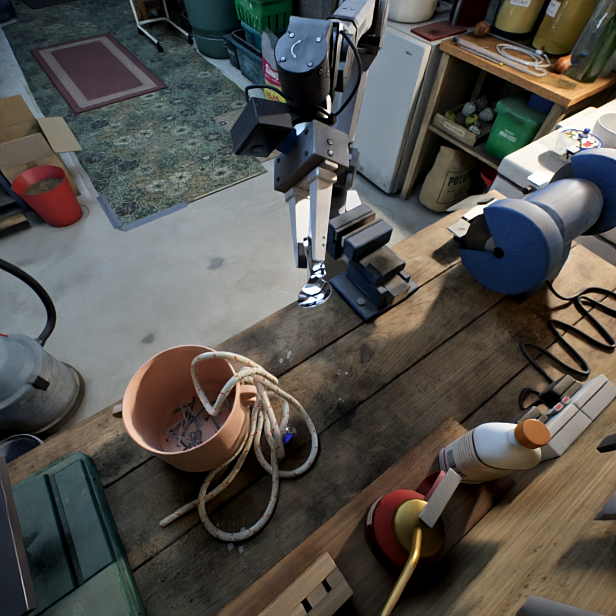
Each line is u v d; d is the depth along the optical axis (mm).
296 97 400
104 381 1546
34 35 3655
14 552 331
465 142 1743
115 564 454
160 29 3791
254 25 2773
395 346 673
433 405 609
